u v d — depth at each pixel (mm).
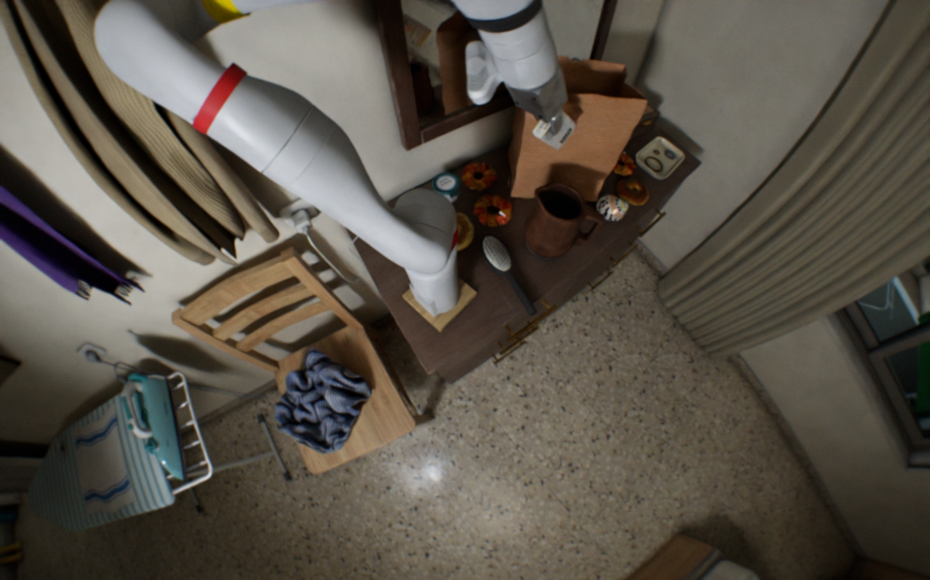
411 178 851
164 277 534
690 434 1118
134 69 150
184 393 877
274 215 649
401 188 857
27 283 227
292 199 652
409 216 402
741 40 685
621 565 782
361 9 438
